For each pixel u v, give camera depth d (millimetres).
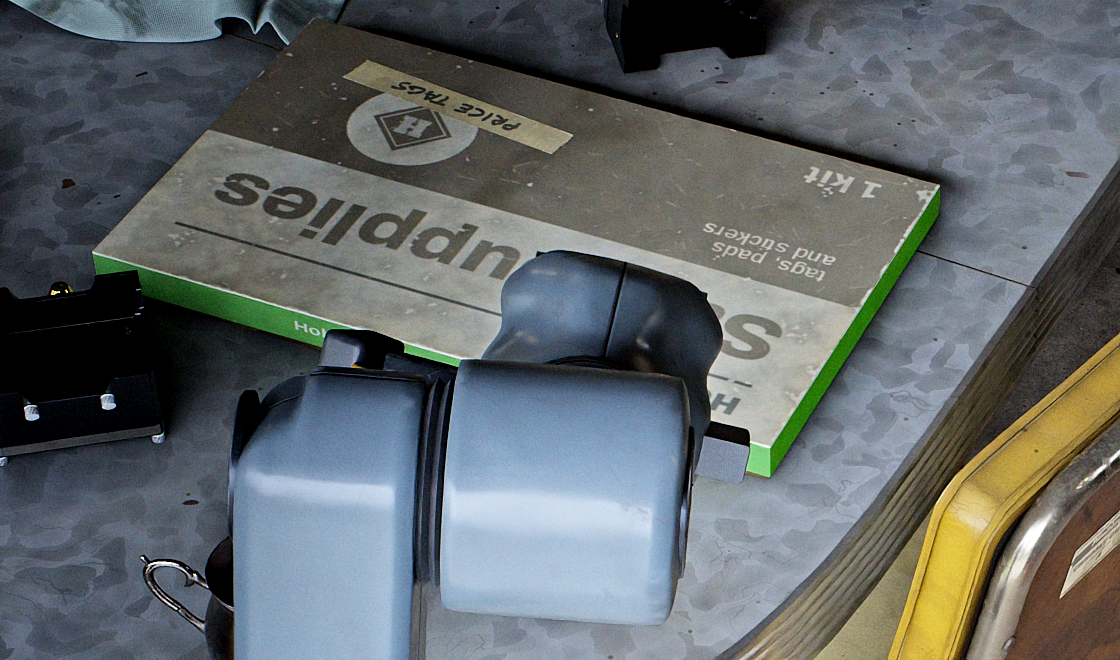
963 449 1947
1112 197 2072
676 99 2105
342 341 1095
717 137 2028
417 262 1923
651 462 963
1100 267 3223
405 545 967
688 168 2003
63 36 2117
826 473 1855
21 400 1769
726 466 1113
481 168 1992
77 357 1840
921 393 1909
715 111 2098
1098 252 2090
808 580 1790
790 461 1860
